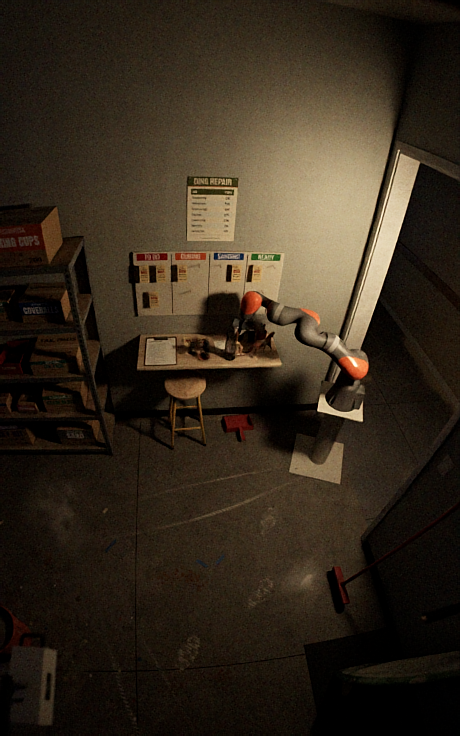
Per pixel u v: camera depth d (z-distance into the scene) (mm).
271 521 2720
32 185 1927
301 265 2531
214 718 1703
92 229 2180
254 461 3125
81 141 1808
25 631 1858
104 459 3028
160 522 2656
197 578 2362
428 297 4155
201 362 2589
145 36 1480
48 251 1873
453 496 1651
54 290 2182
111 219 2155
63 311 2155
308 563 2478
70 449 2955
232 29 1500
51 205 2032
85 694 1732
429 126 1621
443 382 3935
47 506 2650
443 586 1653
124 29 1441
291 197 2188
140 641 2014
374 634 2090
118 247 2289
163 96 1707
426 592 1790
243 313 2453
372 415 3592
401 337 4646
